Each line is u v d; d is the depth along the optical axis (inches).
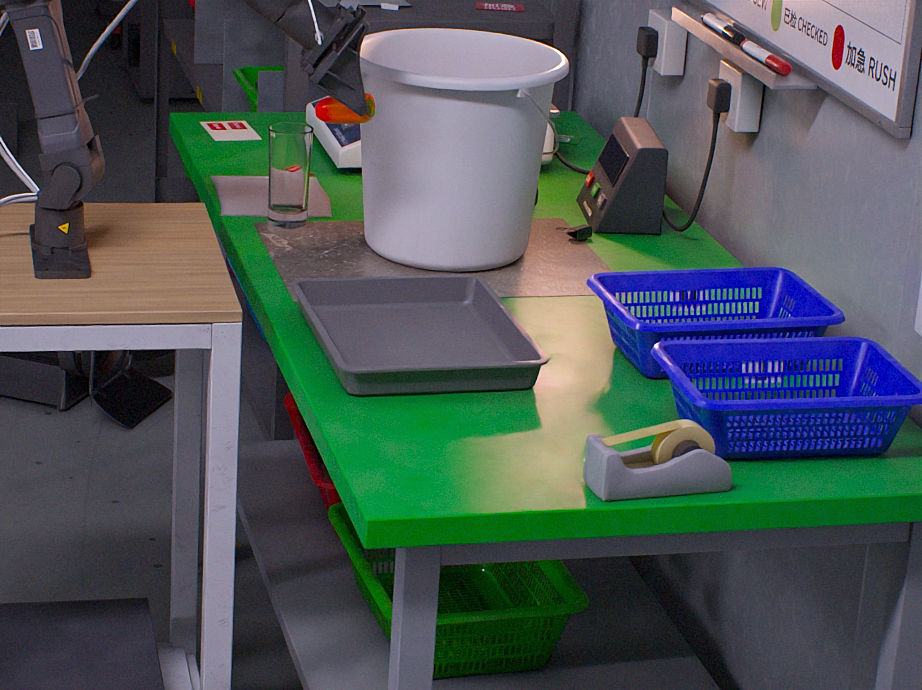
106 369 184.33
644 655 132.57
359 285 116.34
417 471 98.04
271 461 155.32
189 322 111.80
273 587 137.78
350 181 137.87
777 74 118.76
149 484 171.65
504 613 126.04
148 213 125.77
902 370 103.68
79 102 115.48
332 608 135.69
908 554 101.60
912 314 108.91
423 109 118.95
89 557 159.61
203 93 195.82
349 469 97.80
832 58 115.73
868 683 114.91
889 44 109.24
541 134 122.52
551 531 95.46
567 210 135.02
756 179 127.58
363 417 103.32
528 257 126.16
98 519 165.43
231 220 129.27
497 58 127.70
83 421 182.14
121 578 156.90
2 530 162.77
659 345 104.74
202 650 118.98
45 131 115.11
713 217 134.24
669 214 135.52
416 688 97.93
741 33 124.33
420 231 121.77
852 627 116.62
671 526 96.75
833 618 118.91
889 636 103.75
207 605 117.33
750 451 100.95
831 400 99.70
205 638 117.97
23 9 112.86
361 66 119.88
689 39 137.34
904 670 103.65
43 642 127.13
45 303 111.37
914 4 106.13
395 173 121.19
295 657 130.48
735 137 130.49
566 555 97.63
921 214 107.69
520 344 110.26
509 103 119.33
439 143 119.50
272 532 144.92
